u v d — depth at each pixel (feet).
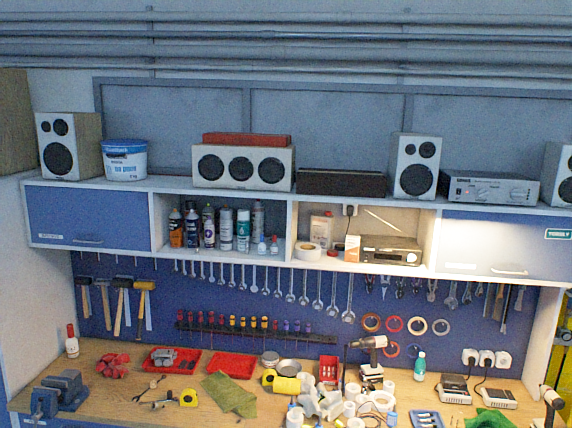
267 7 6.594
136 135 7.359
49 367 7.555
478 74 6.301
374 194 6.152
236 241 7.292
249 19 6.449
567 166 5.758
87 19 6.751
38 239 6.864
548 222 5.811
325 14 6.285
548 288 6.884
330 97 6.799
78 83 7.280
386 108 6.739
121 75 7.153
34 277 7.117
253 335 7.887
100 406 6.657
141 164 6.824
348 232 7.360
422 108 6.673
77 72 7.231
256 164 6.250
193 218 6.711
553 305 6.696
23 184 6.635
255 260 6.494
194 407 6.711
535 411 6.843
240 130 7.116
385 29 6.473
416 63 6.547
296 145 7.068
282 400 6.916
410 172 5.977
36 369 7.299
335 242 7.404
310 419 6.539
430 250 6.201
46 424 6.774
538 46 6.278
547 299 6.892
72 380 6.671
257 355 8.131
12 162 6.705
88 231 6.713
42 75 7.320
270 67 6.634
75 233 6.751
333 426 6.411
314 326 7.841
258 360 7.976
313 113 6.898
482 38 6.125
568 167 5.757
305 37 6.427
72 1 6.927
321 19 6.319
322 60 6.703
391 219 7.207
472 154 6.764
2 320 6.457
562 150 5.726
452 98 6.580
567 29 6.173
